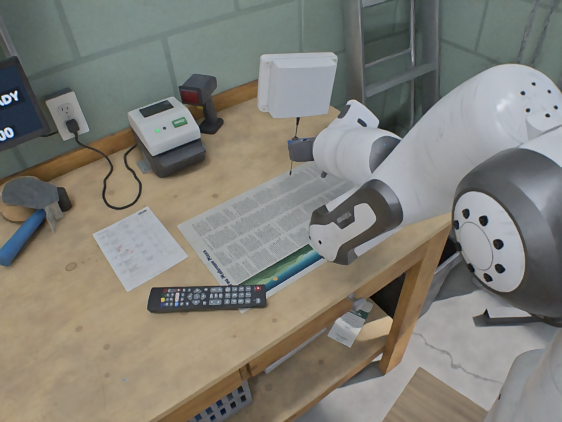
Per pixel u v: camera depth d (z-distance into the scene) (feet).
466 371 4.933
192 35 3.581
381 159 1.811
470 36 4.584
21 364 2.246
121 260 2.787
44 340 2.358
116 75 3.379
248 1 3.701
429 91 5.097
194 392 2.126
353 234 1.746
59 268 2.755
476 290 5.776
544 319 0.867
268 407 4.121
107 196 3.274
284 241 2.854
